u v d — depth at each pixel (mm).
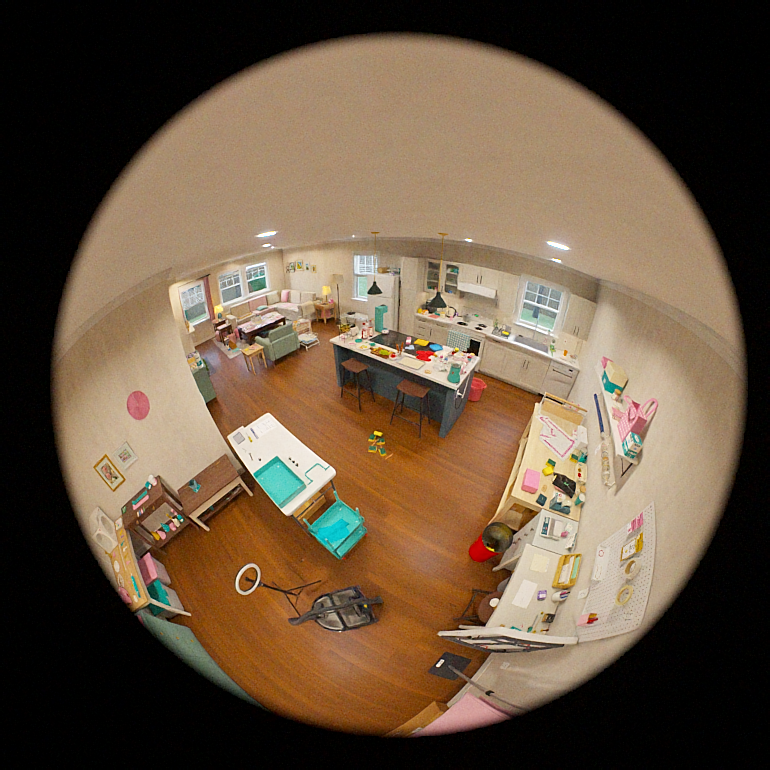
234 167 155
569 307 3200
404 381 3182
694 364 402
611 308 2075
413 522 2175
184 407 1584
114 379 759
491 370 4485
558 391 3741
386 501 2386
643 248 237
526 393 4180
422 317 4857
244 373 4428
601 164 80
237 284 6537
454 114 103
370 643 1018
